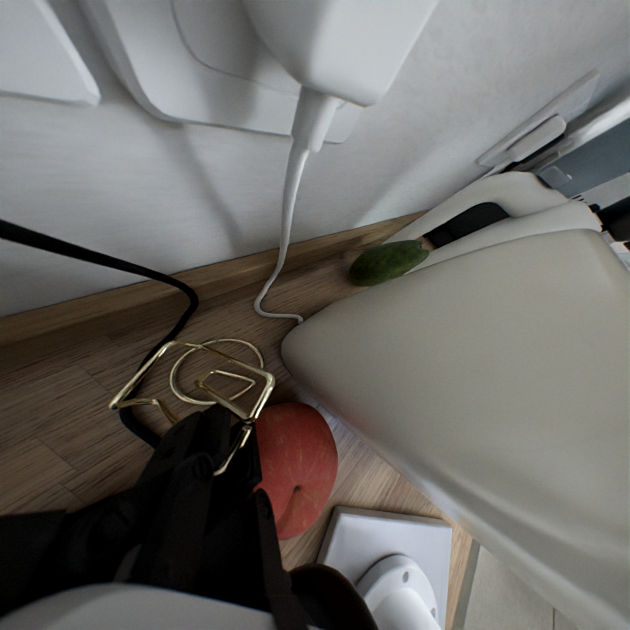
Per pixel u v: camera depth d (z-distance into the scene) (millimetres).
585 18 87
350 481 170
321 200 126
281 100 50
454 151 158
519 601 858
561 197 136
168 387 132
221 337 158
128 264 68
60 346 110
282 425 110
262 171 79
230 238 116
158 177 61
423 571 164
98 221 65
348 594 82
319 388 88
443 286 59
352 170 111
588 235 54
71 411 109
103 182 54
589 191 448
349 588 85
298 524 87
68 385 112
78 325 97
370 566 146
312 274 226
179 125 50
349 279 253
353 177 119
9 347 85
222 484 63
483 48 75
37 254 65
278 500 85
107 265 61
